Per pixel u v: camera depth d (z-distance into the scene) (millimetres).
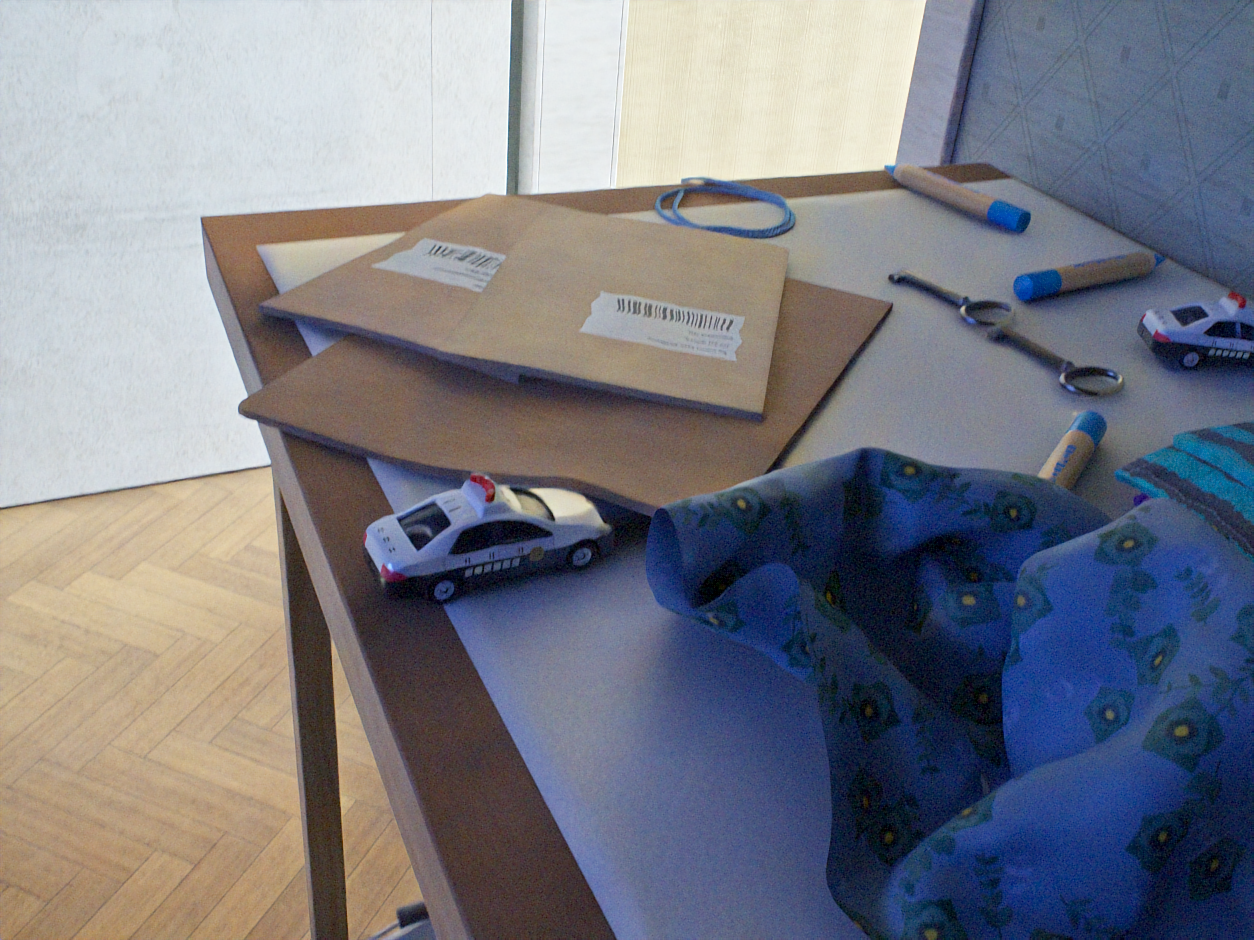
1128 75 851
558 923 329
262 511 1877
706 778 376
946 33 999
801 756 387
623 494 471
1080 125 898
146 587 1704
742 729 396
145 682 1546
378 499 491
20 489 1822
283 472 542
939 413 587
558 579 455
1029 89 940
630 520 491
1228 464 502
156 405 1845
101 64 1585
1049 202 862
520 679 408
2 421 1760
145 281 1747
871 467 408
